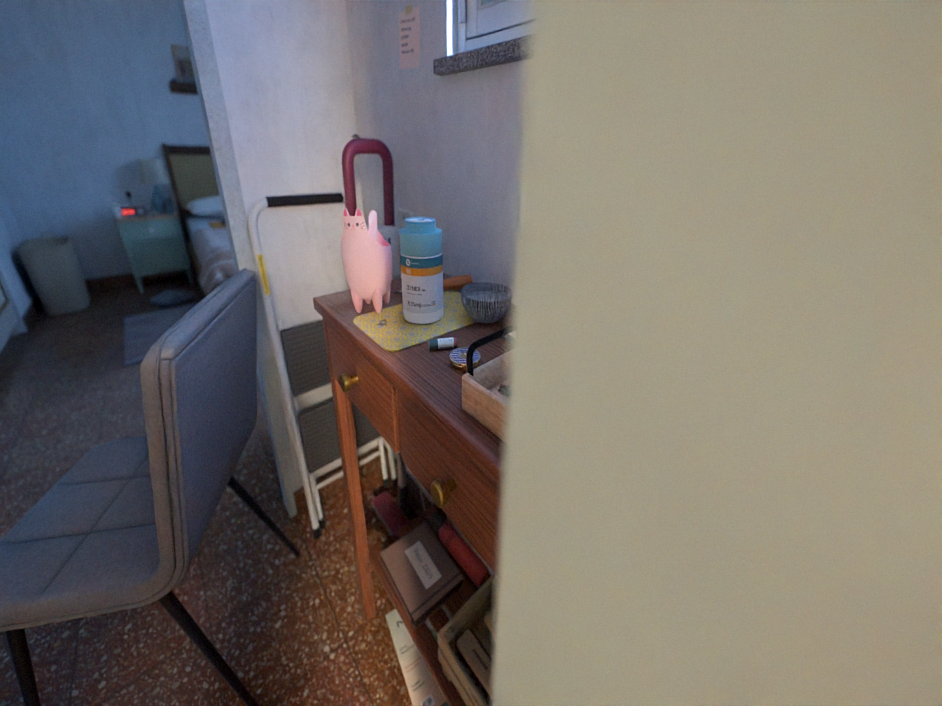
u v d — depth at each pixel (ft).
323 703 3.127
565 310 0.303
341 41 3.673
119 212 10.398
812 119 0.170
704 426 0.237
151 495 2.840
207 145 12.244
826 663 0.212
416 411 1.721
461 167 2.806
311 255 4.013
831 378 0.184
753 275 0.200
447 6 2.575
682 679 0.291
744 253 0.201
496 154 2.504
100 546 2.470
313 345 4.032
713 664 0.267
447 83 2.730
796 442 0.201
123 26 10.328
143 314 9.749
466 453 1.403
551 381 0.332
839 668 0.208
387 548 3.456
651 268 0.242
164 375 1.924
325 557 4.231
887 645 0.189
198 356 2.202
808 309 0.185
